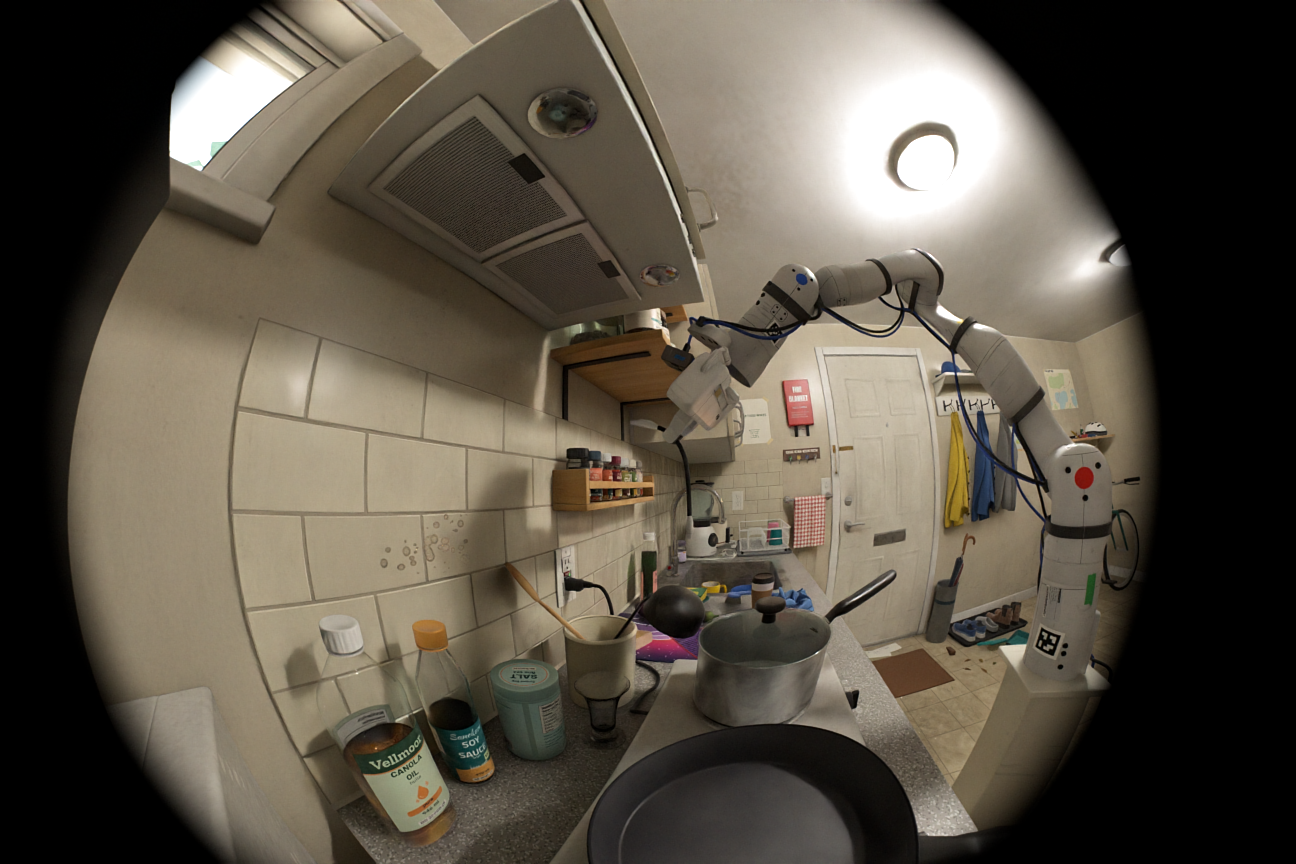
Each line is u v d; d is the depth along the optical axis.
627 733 0.322
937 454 1.279
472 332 0.422
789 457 1.765
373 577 0.247
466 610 0.362
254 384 0.139
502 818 0.146
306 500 0.190
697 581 1.381
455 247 0.329
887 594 1.357
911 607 1.234
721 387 0.391
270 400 0.156
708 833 0.090
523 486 0.511
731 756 0.170
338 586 0.206
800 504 1.666
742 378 0.451
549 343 0.621
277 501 0.161
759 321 0.379
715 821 0.101
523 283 0.431
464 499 0.390
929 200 0.441
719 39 0.232
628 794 0.136
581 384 0.744
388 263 0.270
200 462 0.093
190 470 0.084
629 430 1.043
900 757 0.109
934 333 0.289
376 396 0.273
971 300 0.810
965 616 0.938
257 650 0.103
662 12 0.184
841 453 1.645
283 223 0.128
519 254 0.361
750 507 1.859
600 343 0.579
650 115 0.206
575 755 0.273
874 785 0.065
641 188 0.256
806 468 1.741
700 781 0.151
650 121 0.216
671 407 0.993
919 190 0.431
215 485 0.105
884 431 1.511
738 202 0.883
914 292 0.296
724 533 1.713
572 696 0.412
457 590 0.355
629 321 0.573
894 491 1.443
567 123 0.164
